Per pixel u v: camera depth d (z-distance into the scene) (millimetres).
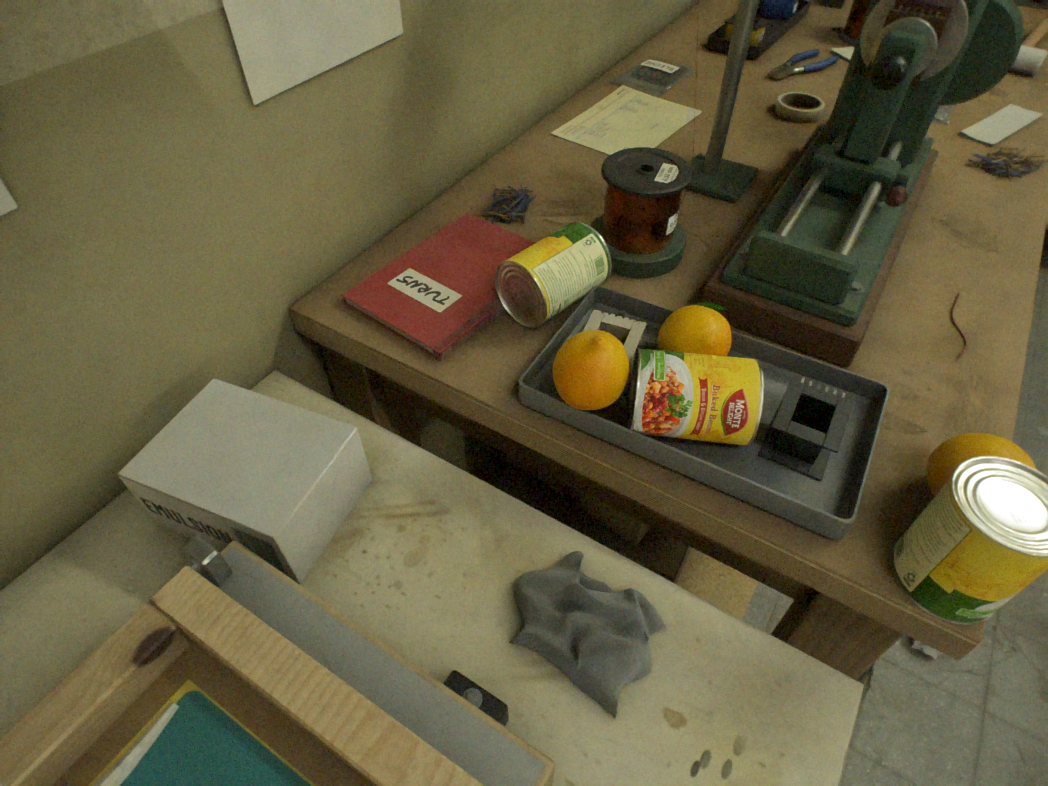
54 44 441
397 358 666
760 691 502
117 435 603
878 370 652
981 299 727
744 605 1205
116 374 578
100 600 553
